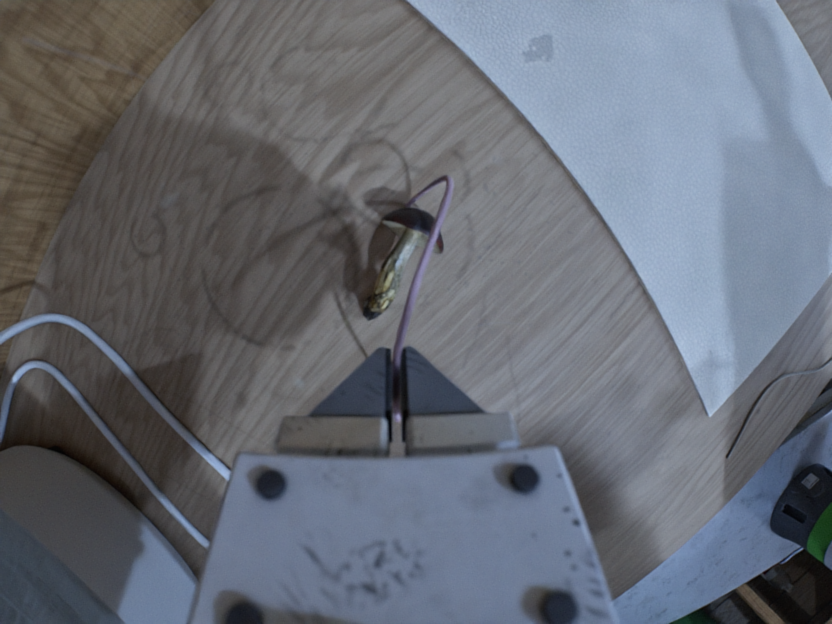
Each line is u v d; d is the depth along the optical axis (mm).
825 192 167
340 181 181
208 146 177
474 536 50
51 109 128
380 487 58
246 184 181
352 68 170
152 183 181
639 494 212
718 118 164
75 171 171
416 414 88
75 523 160
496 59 164
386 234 185
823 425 333
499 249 186
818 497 303
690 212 175
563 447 205
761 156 166
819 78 152
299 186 181
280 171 180
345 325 194
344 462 62
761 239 176
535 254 186
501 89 167
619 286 188
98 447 214
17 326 152
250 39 165
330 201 183
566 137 171
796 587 788
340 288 190
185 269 189
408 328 193
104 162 178
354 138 177
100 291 192
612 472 209
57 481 174
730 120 163
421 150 178
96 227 185
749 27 149
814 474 328
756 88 158
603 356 195
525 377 197
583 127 169
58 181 164
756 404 198
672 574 373
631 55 160
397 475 60
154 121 174
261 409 203
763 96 158
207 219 185
